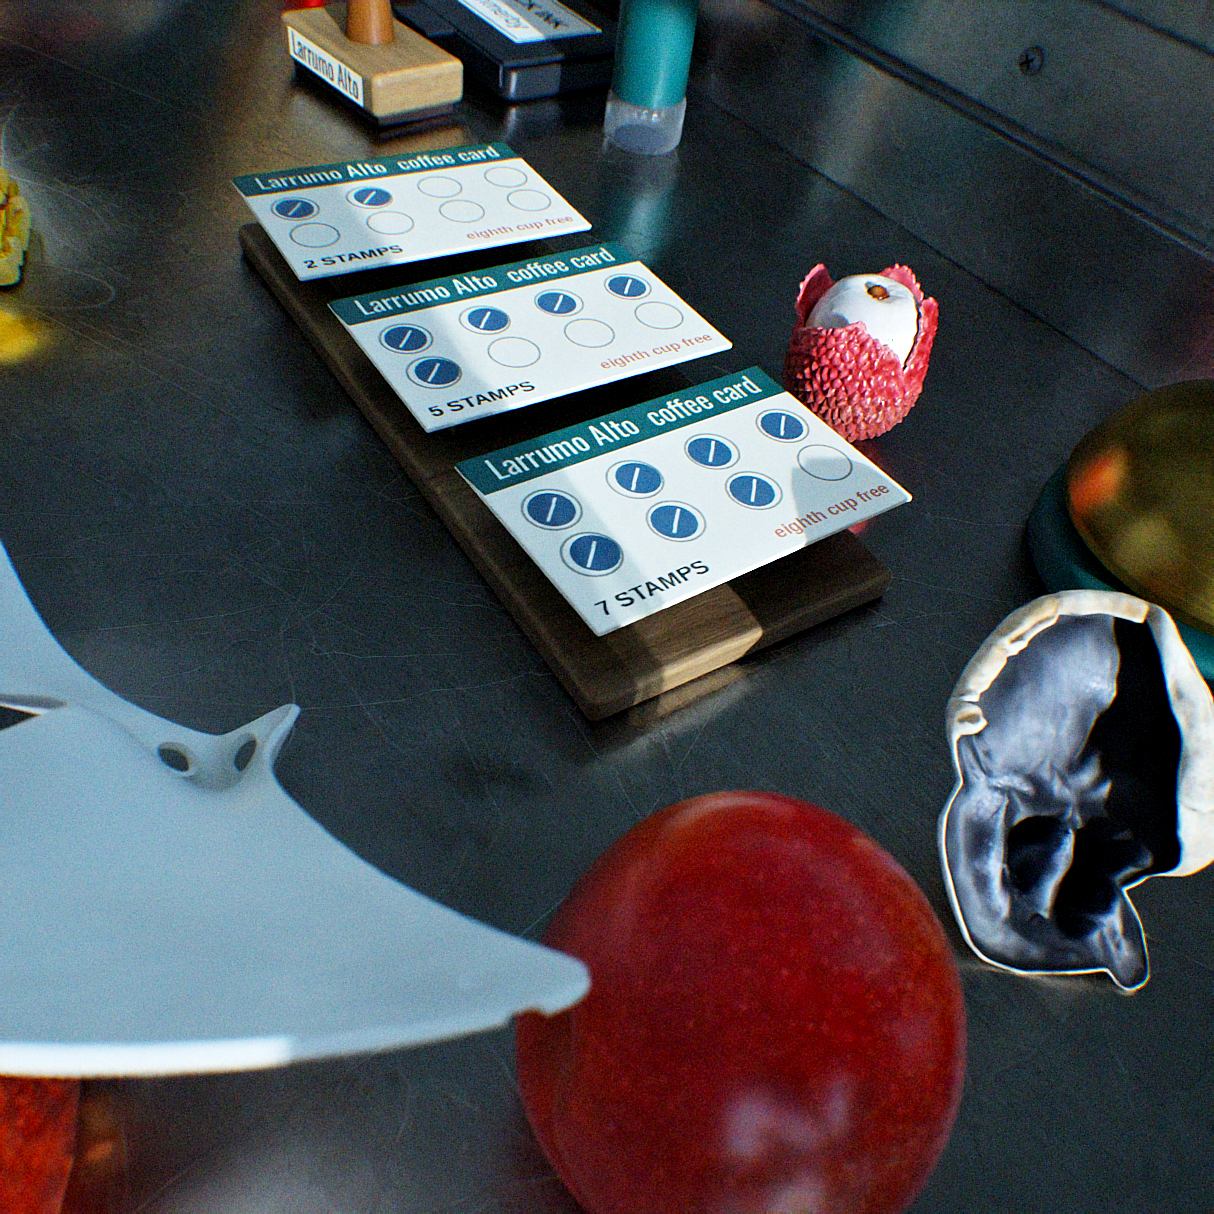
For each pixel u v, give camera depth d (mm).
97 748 137
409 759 205
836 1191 118
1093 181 328
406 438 256
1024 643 188
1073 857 202
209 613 223
